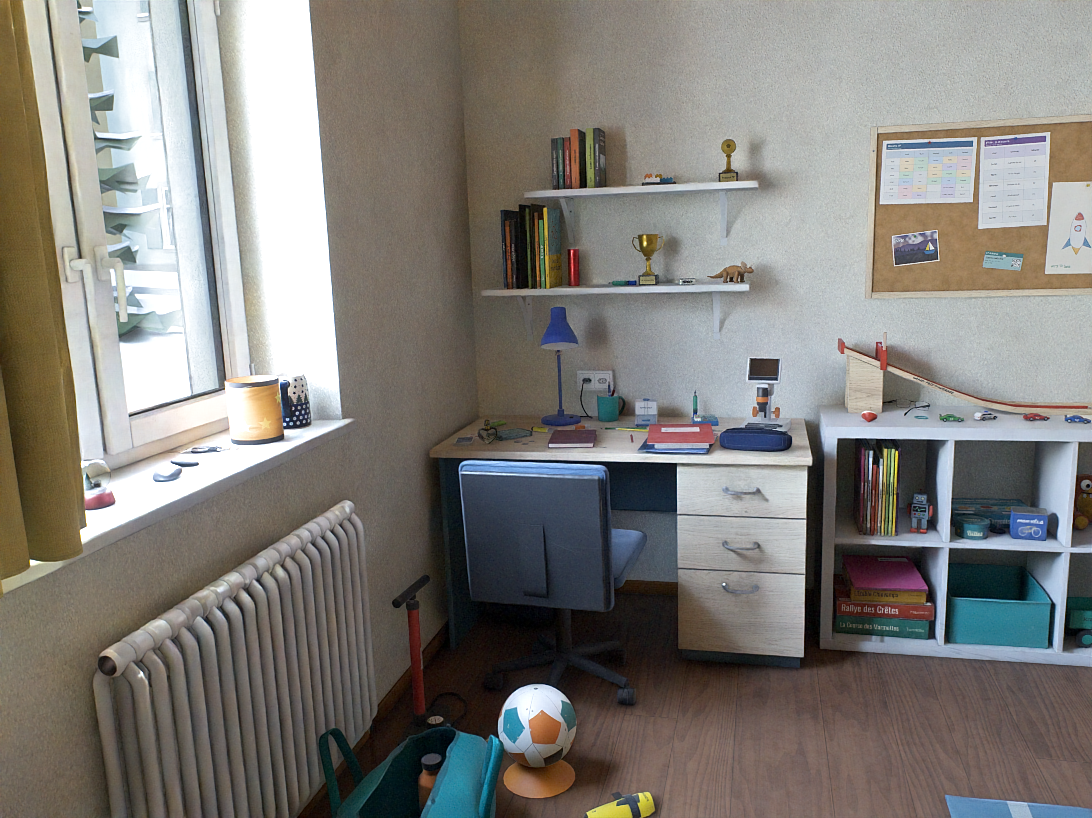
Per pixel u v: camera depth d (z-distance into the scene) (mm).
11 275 1200
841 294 3194
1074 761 2358
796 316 3243
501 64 3302
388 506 2727
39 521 1259
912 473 3258
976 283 3076
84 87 1807
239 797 1740
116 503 1672
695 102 3178
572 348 3449
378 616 2664
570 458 2869
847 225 3145
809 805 2213
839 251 3168
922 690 2748
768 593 2843
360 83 2507
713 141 3190
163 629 1547
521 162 3355
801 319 3241
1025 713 2599
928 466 3172
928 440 3178
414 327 2915
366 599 2284
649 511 3506
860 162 3097
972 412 3040
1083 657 2859
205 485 1784
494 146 3366
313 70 2248
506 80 3309
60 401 1259
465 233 3403
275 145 2309
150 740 1476
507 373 3526
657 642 3135
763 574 2835
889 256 3120
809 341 3249
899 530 3021
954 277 3087
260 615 1812
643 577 3564
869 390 3073
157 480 1820
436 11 3078
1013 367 3115
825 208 3151
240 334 2356
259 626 1817
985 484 3210
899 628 3017
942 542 2891
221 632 1675
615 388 3442
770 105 3126
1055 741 2452
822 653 3012
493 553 2530
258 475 2020
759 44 3096
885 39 3007
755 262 3238
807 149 3127
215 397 2252
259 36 2262
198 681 1601
